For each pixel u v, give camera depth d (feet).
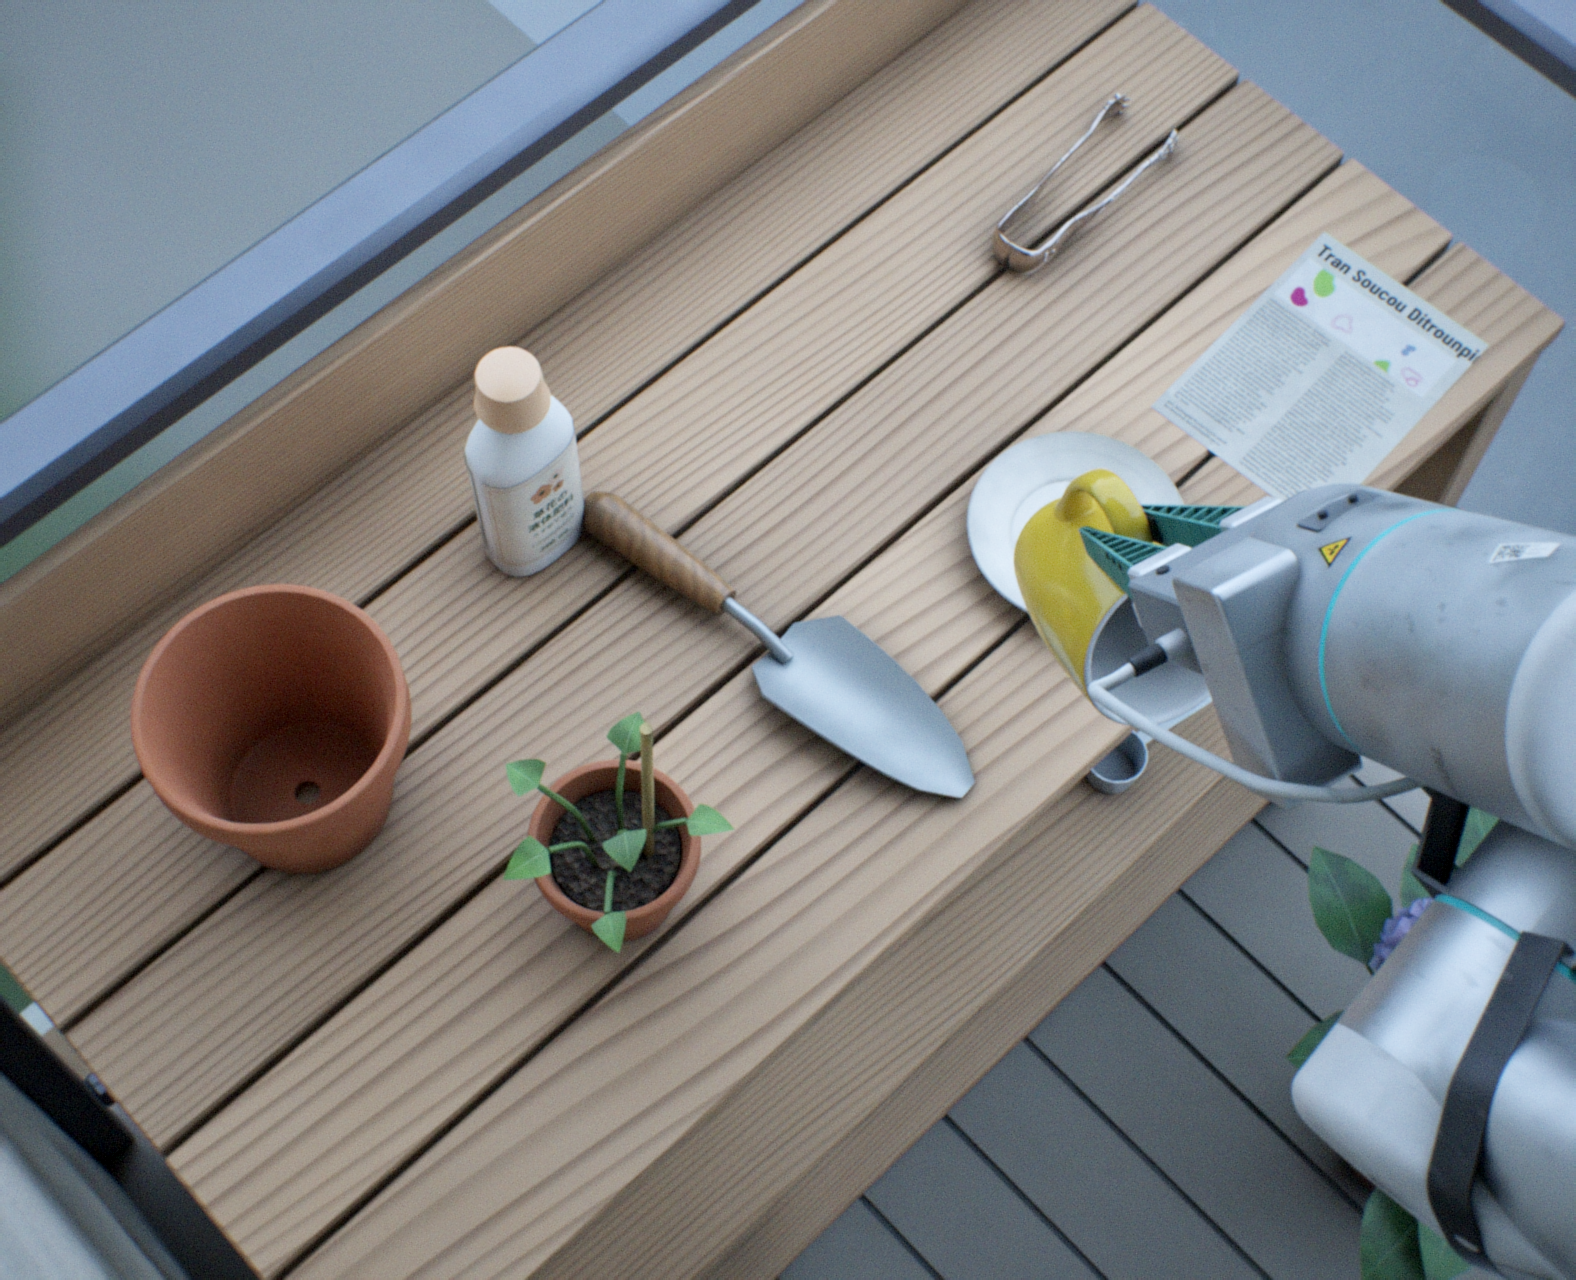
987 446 4.424
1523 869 2.559
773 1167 4.971
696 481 4.384
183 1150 3.793
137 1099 3.831
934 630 4.242
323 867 3.980
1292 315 4.567
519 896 3.999
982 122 4.801
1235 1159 6.161
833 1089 5.050
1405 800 6.639
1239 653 2.713
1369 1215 5.231
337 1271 3.706
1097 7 4.929
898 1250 6.045
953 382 4.490
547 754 4.123
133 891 3.999
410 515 4.346
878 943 3.965
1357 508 2.740
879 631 4.240
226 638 3.867
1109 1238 6.063
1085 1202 6.106
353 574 4.287
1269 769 2.780
